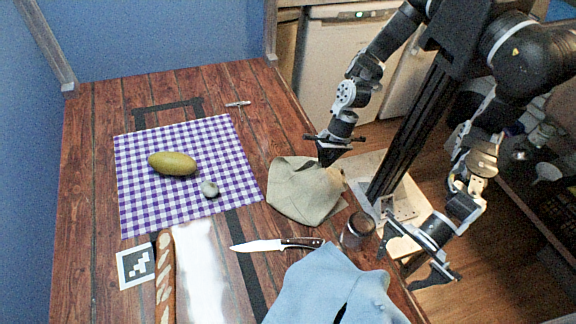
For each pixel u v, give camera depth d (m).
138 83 1.075
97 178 0.822
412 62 1.776
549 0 1.509
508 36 0.544
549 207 1.379
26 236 0.603
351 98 0.635
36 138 0.741
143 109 0.996
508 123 0.633
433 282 0.584
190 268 0.692
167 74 1.117
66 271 0.669
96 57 1.007
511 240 1.650
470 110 1.975
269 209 0.801
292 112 1.038
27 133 0.705
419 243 0.618
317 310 0.583
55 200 0.761
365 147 1.997
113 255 0.698
